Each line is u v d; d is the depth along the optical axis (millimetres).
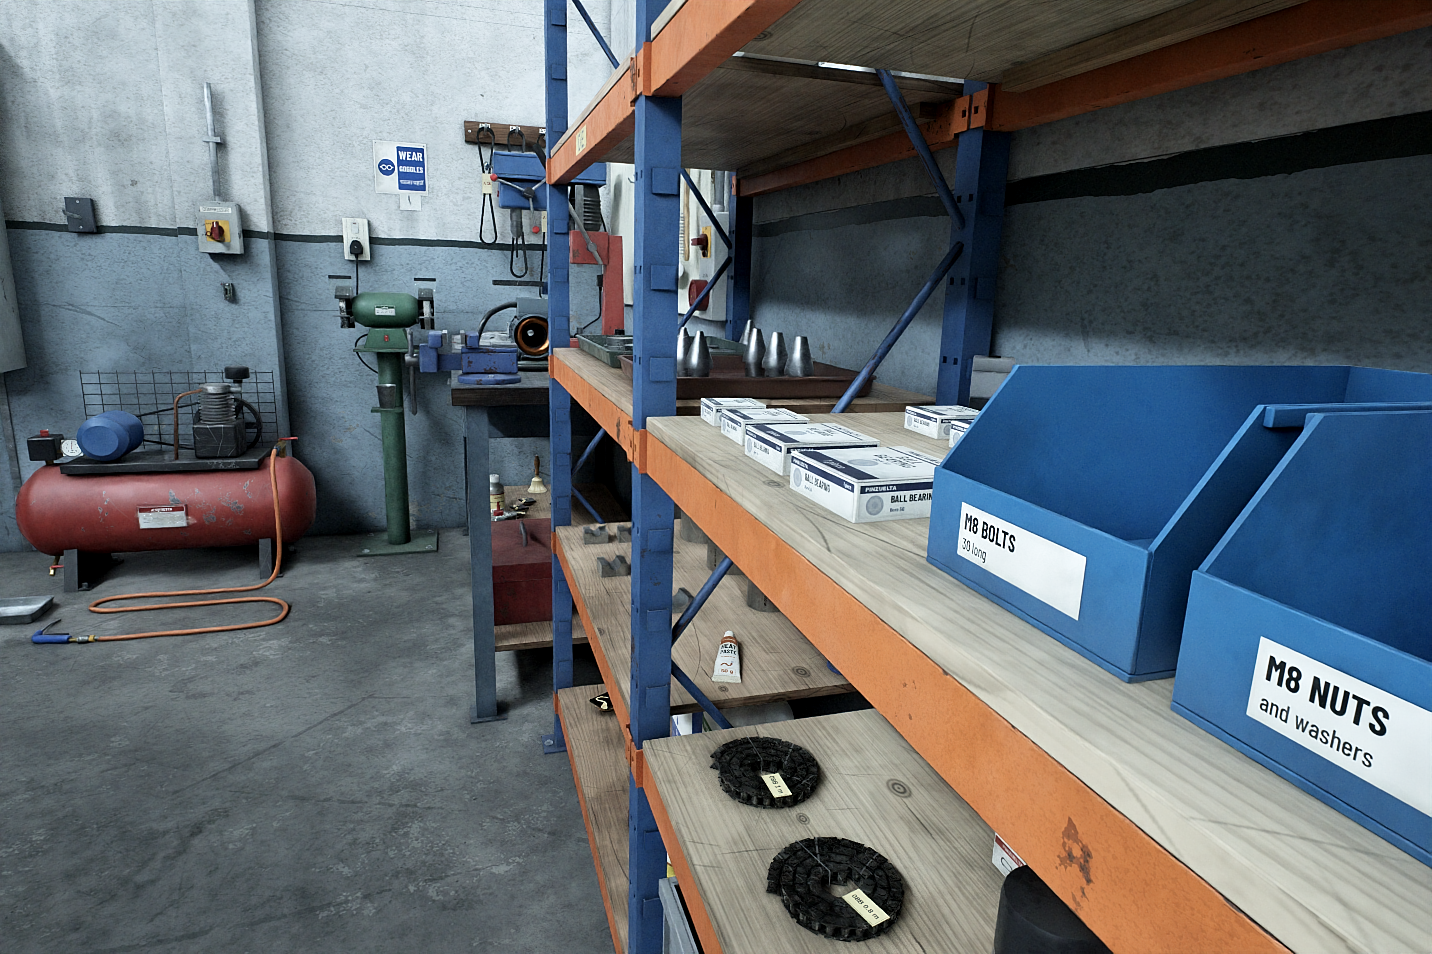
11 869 1546
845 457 599
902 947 705
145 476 2892
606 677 1261
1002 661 342
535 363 2305
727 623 1363
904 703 400
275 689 2236
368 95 3244
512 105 3408
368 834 1673
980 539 413
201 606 2763
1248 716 275
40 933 1401
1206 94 760
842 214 1475
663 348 922
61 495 2793
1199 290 775
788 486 625
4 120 2922
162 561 3169
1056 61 827
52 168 2993
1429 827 224
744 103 1114
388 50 3231
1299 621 257
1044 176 971
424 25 3250
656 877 1072
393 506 3378
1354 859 227
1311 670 253
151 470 2885
